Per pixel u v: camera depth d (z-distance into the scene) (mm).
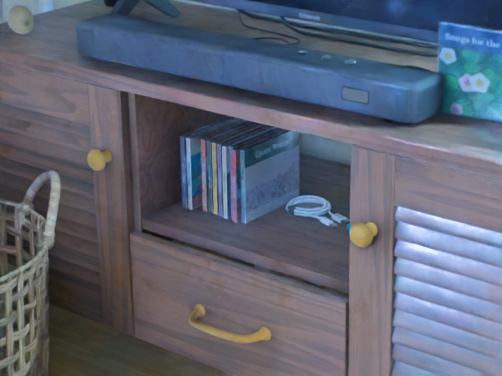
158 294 2079
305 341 1905
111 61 2054
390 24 1920
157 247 2048
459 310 1716
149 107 2042
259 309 1945
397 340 1798
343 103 1767
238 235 2013
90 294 2187
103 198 2095
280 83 1824
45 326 1991
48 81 2097
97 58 2050
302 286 1888
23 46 2149
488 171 1612
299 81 1802
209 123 2166
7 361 1895
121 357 2318
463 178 1648
